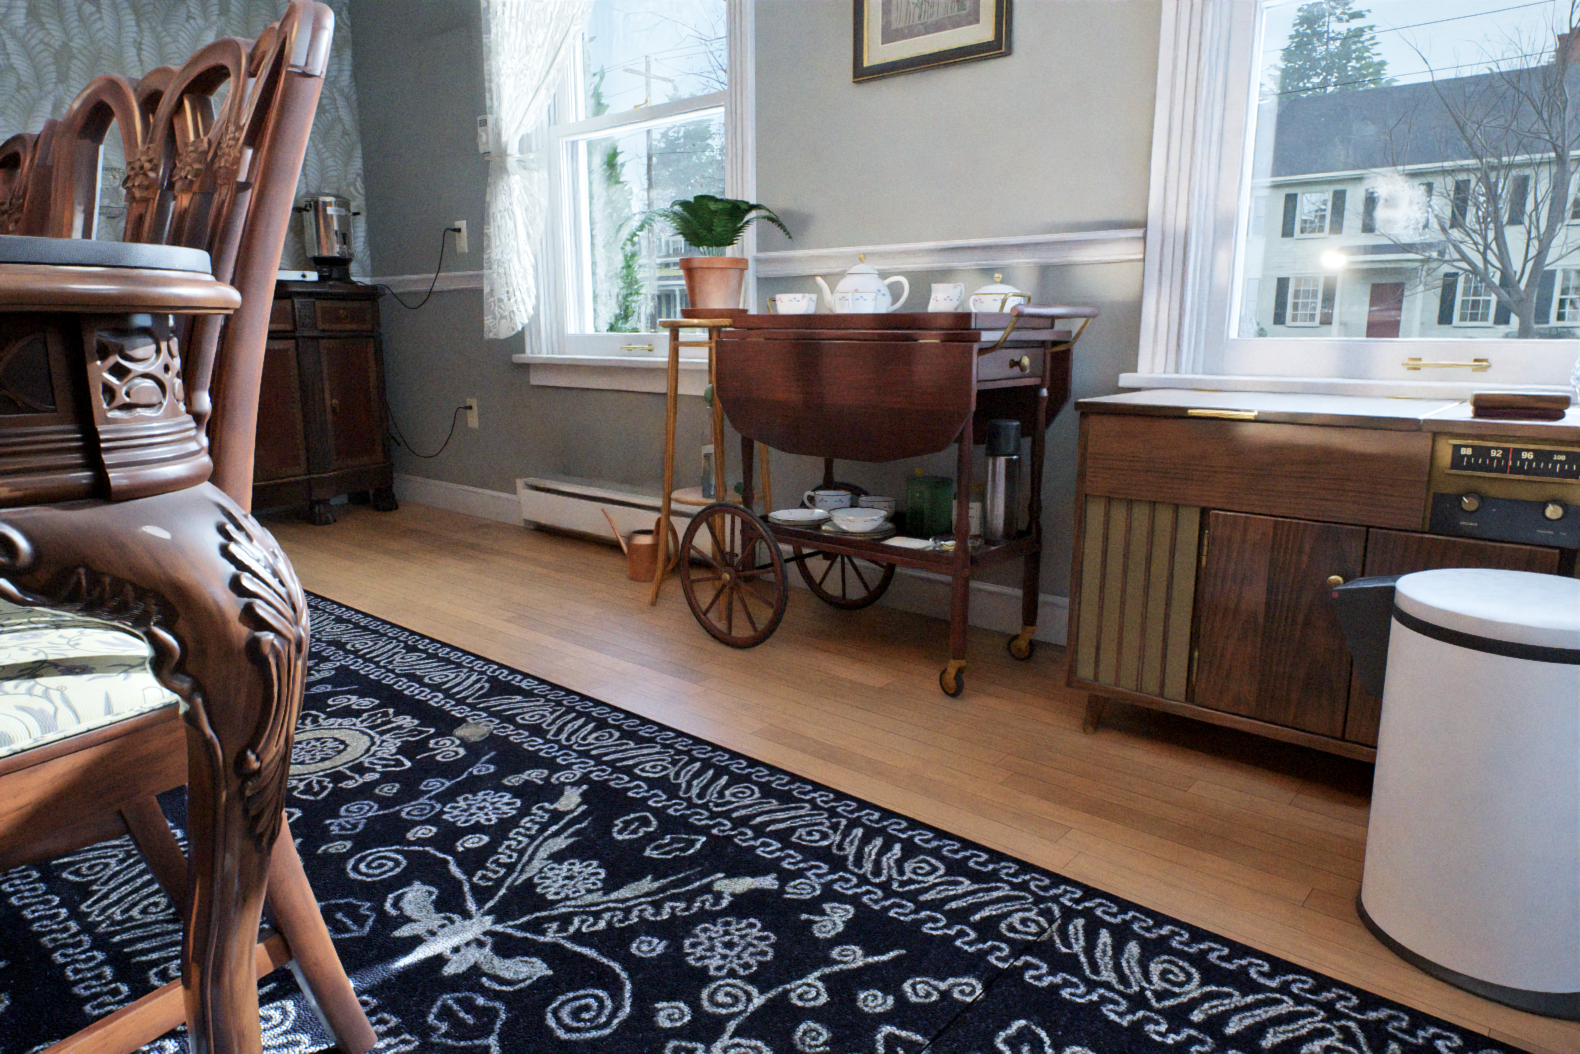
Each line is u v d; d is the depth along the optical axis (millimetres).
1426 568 1399
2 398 573
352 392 3803
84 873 1345
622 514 3193
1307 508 1487
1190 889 1314
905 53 2347
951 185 2337
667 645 2317
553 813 1509
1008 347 2125
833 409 2007
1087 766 1680
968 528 1906
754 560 2301
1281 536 1517
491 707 1928
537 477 3600
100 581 586
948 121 2317
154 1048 1019
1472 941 1108
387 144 3920
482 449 3807
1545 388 1621
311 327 3588
